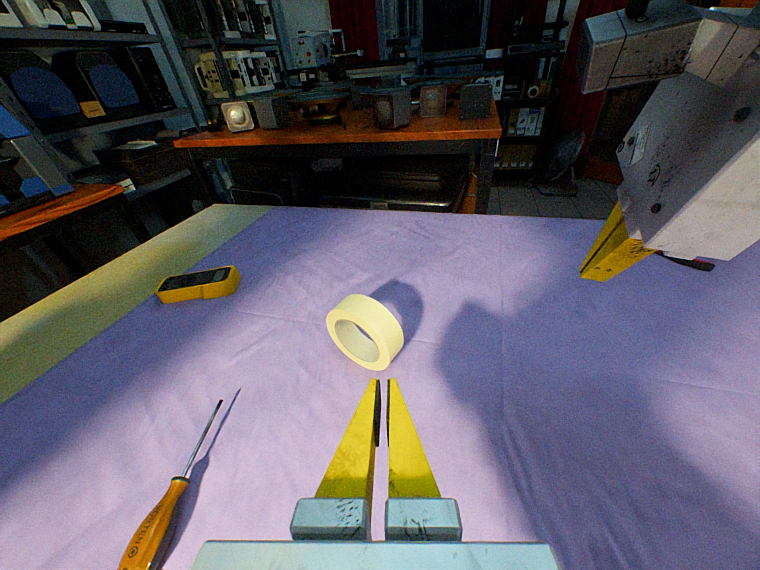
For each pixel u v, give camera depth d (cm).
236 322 54.8
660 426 34.4
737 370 39.2
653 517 28.0
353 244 74.7
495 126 80.5
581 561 26.0
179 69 212.6
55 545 30.0
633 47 13.8
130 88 156.5
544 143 304.3
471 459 33.2
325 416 38.7
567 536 27.4
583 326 47.3
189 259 75.5
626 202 22.0
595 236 68.5
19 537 30.8
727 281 52.9
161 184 175.7
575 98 260.6
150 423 39.9
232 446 36.6
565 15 255.8
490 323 49.5
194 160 108.2
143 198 197.4
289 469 33.9
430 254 68.0
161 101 170.6
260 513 30.8
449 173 106.3
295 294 60.1
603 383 39.3
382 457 34.2
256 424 38.6
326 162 185.4
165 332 54.1
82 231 167.5
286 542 9.4
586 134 246.5
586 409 36.7
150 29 191.5
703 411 35.4
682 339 43.8
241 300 59.9
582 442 33.7
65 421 41.2
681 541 26.5
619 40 13.7
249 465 34.6
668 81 19.1
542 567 8.5
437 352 45.5
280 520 30.2
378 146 88.2
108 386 45.4
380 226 81.5
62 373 48.3
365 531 10.4
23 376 48.5
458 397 39.3
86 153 165.8
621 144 23.2
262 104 99.2
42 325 58.8
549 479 31.1
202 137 105.4
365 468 12.7
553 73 227.2
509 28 237.9
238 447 36.4
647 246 17.9
